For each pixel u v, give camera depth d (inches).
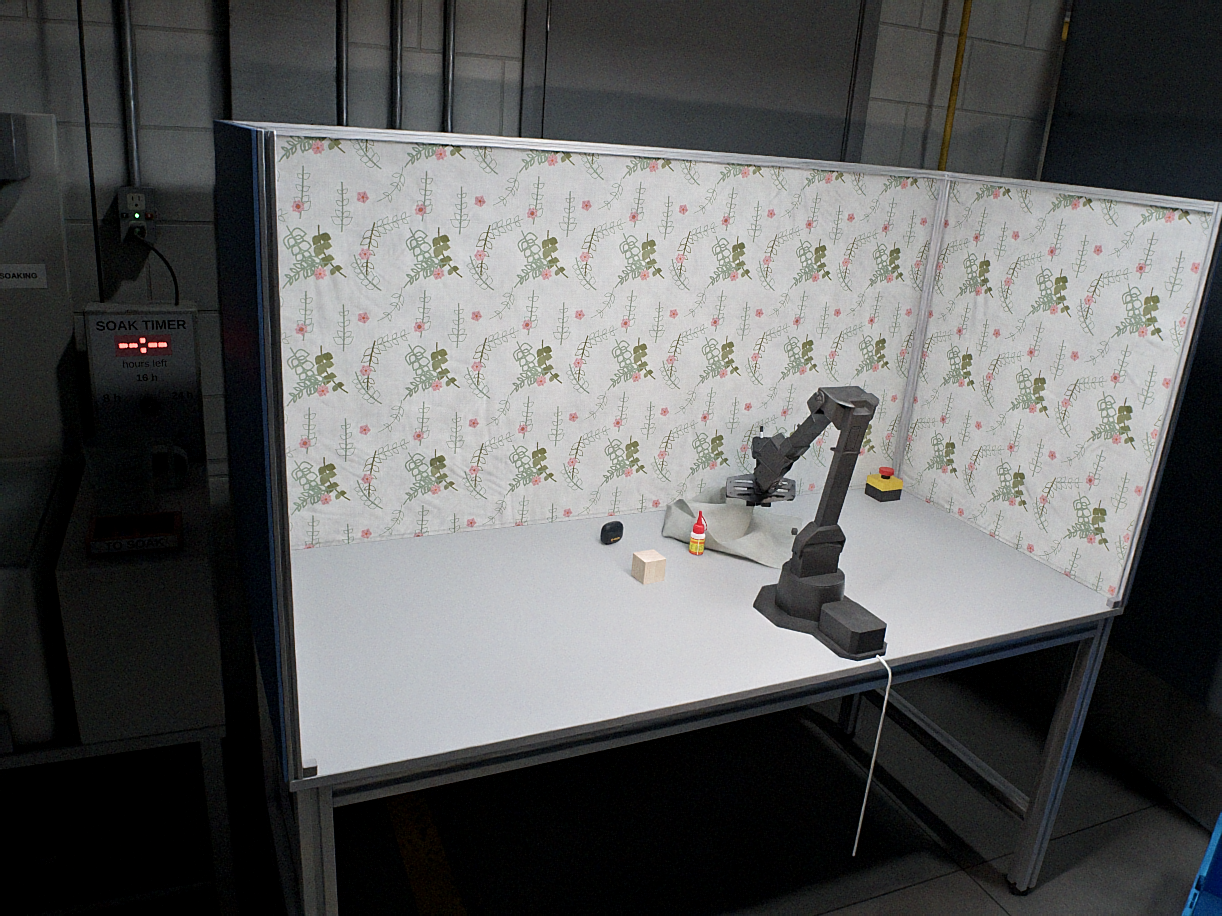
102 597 62.95
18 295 74.58
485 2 84.86
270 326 42.39
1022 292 85.59
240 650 96.23
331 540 78.17
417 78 84.80
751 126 99.25
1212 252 68.35
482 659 63.50
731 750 107.41
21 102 73.45
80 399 79.12
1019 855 87.61
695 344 86.83
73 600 62.25
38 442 78.77
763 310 88.75
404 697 58.58
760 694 63.09
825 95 101.40
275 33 77.39
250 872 84.13
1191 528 98.94
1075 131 110.60
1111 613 77.81
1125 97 103.61
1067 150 111.95
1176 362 71.72
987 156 112.40
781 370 91.92
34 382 77.15
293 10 77.33
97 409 77.30
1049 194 81.96
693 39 93.66
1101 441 79.29
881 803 100.20
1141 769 105.93
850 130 103.46
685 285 84.37
